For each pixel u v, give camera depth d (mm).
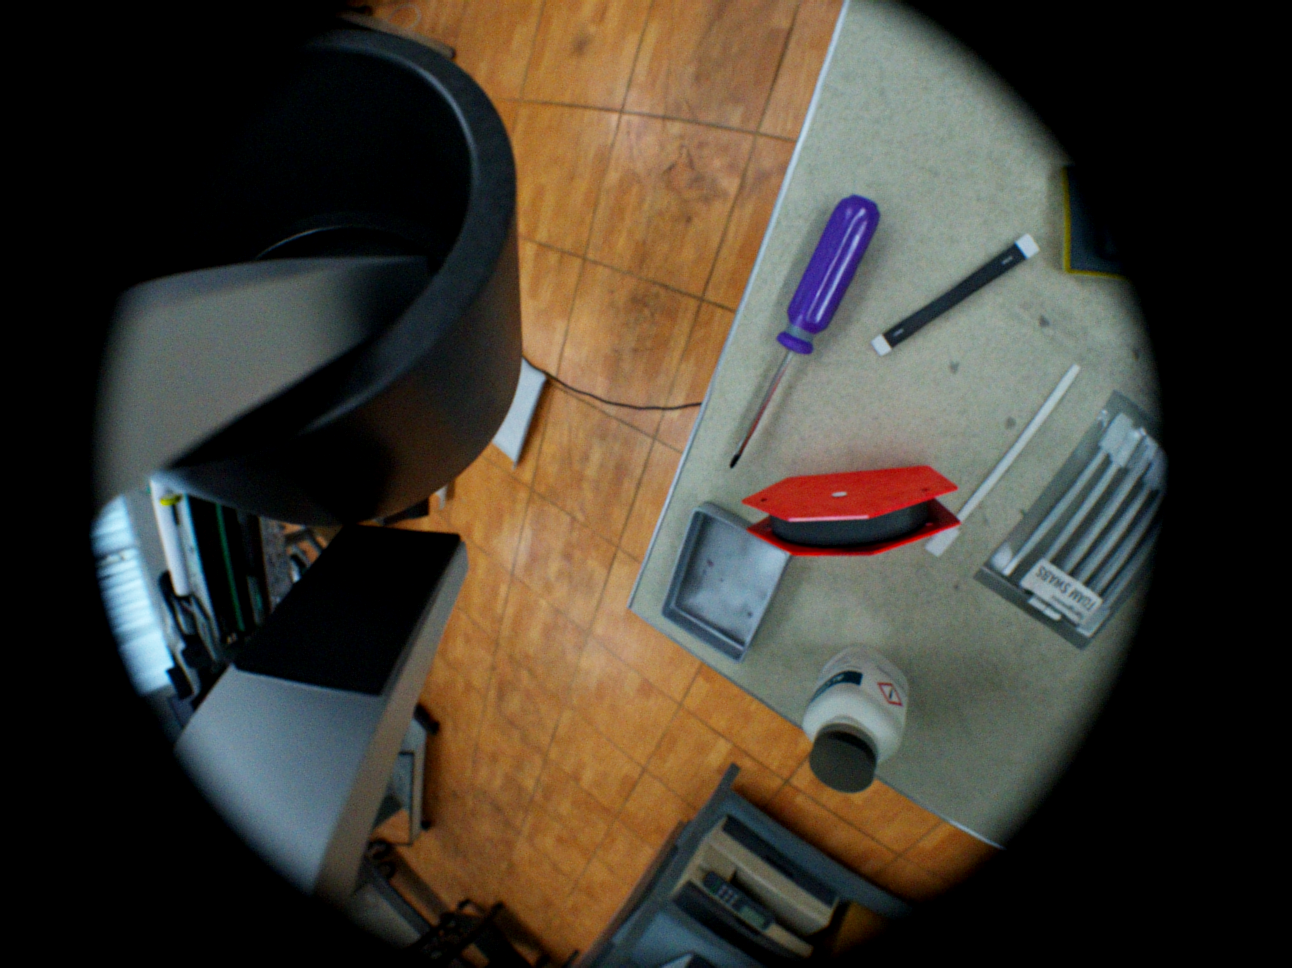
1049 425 261
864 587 347
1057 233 235
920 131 262
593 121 1238
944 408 293
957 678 320
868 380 316
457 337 53
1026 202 241
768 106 994
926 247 278
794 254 323
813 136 297
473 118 58
